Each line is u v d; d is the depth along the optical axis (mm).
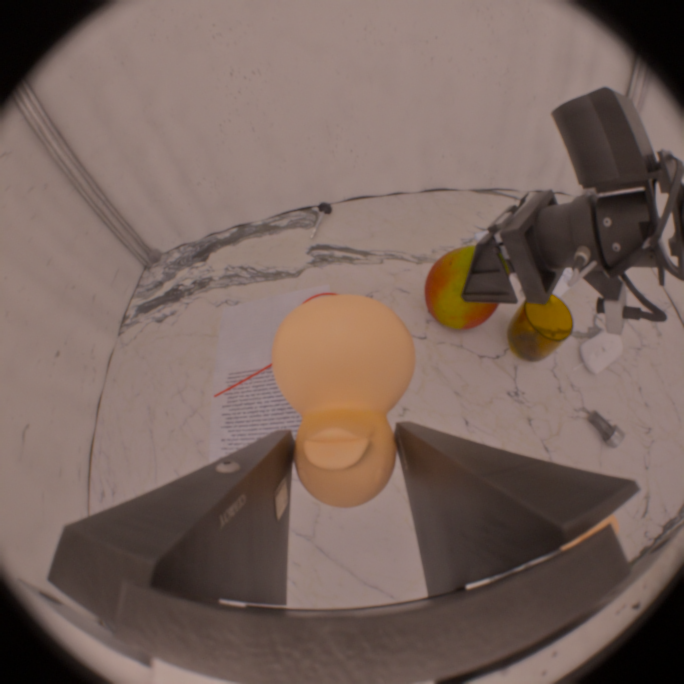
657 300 300
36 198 239
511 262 181
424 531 68
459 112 360
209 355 422
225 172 459
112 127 283
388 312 110
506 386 314
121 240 521
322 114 374
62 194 308
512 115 340
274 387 374
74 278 380
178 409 384
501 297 225
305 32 226
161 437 364
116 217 465
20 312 243
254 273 495
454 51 247
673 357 243
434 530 60
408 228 482
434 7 172
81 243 388
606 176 85
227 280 502
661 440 198
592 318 326
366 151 455
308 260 483
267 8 175
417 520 77
